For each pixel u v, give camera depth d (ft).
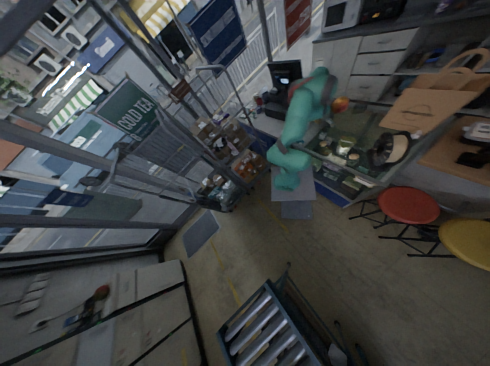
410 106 2.070
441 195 3.293
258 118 4.646
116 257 5.838
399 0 3.557
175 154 4.652
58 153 2.885
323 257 4.303
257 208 6.223
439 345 2.780
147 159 4.192
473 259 1.982
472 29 3.638
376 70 4.711
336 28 4.855
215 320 4.936
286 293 3.367
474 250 2.012
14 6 2.019
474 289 2.877
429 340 2.855
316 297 3.961
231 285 5.223
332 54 5.296
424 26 3.572
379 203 2.799
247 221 6.161
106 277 5.173
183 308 5.076
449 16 3.074
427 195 2.502
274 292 2.457
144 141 3.831
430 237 3.461
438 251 3.316
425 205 2.456
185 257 6.894
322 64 5.843
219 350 4.475
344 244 4.206
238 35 4.062
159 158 4.441
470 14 2.896
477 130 1.853
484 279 2.875
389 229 3.890
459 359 2.625
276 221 5.531
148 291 4.681
